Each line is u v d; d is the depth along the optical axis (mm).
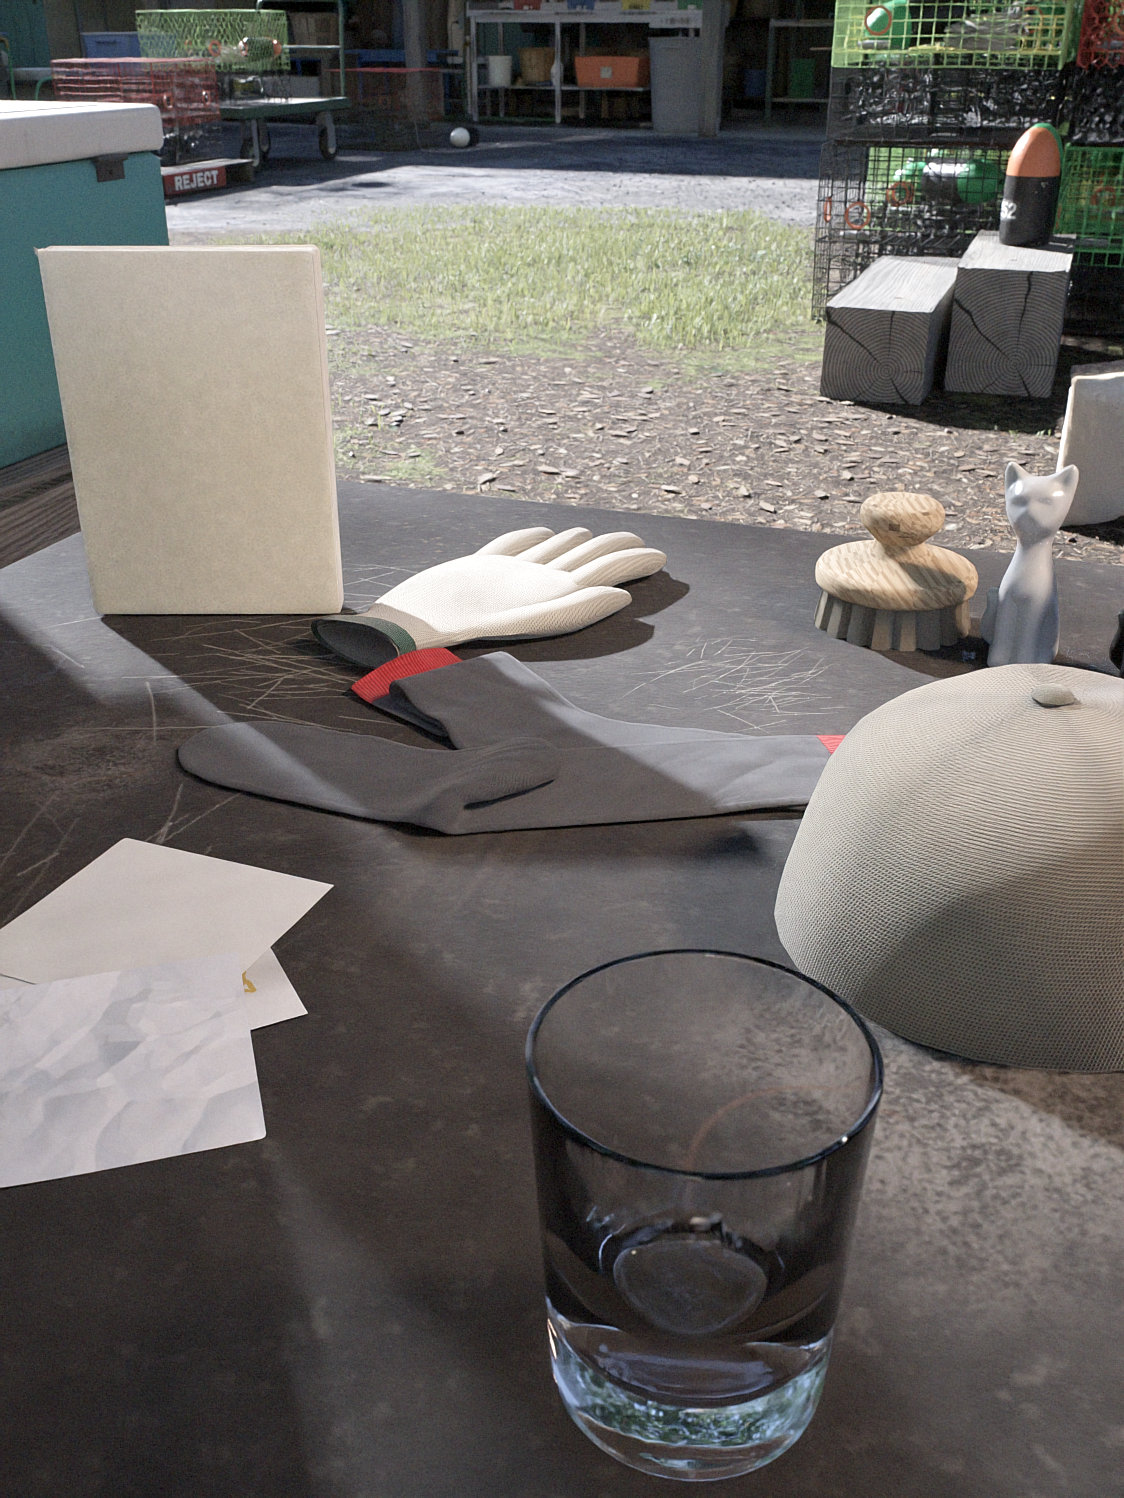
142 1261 421
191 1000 527
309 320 797
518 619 827
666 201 7325
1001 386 3551
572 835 640
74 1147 461
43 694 774
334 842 635
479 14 12712
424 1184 448
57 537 1712
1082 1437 368
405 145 10369
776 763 691
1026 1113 477
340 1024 520
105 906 585
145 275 785
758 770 684
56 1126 469
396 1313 404
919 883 501
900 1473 359
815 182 8169
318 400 817
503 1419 373
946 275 3825
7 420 1669
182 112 8005
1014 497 769
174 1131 469
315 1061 501
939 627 825
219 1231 431
